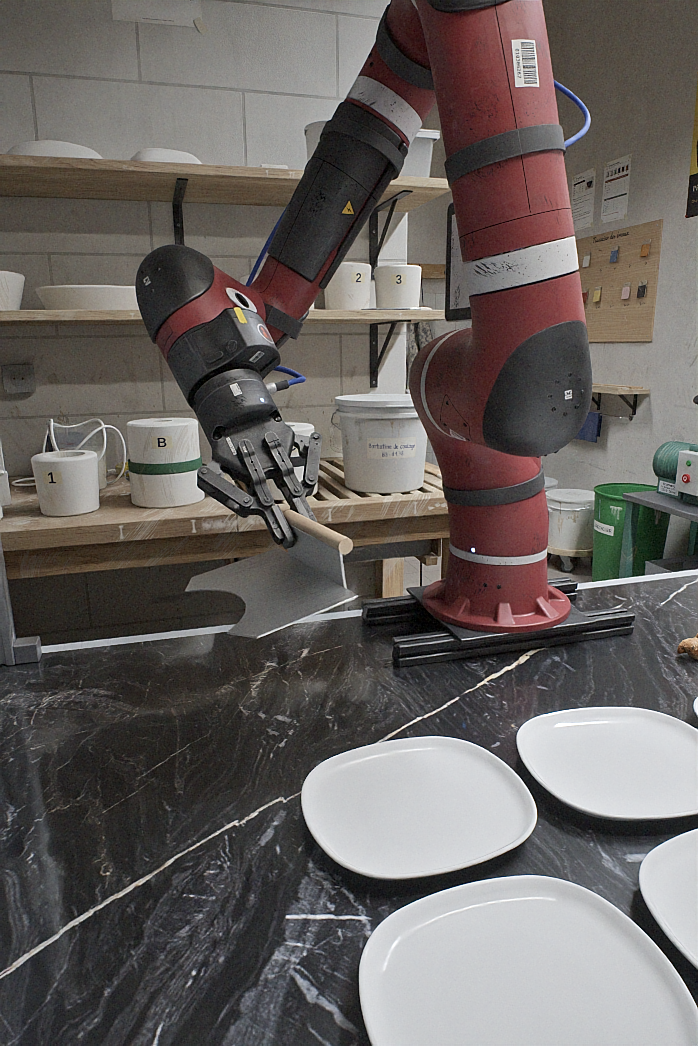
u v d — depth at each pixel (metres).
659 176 3.084
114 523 1.250
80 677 0.837
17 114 1.538
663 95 3.011
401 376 1.964
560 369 0.628
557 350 0.621
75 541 1.238
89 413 1.747
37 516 1.302
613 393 3.257
